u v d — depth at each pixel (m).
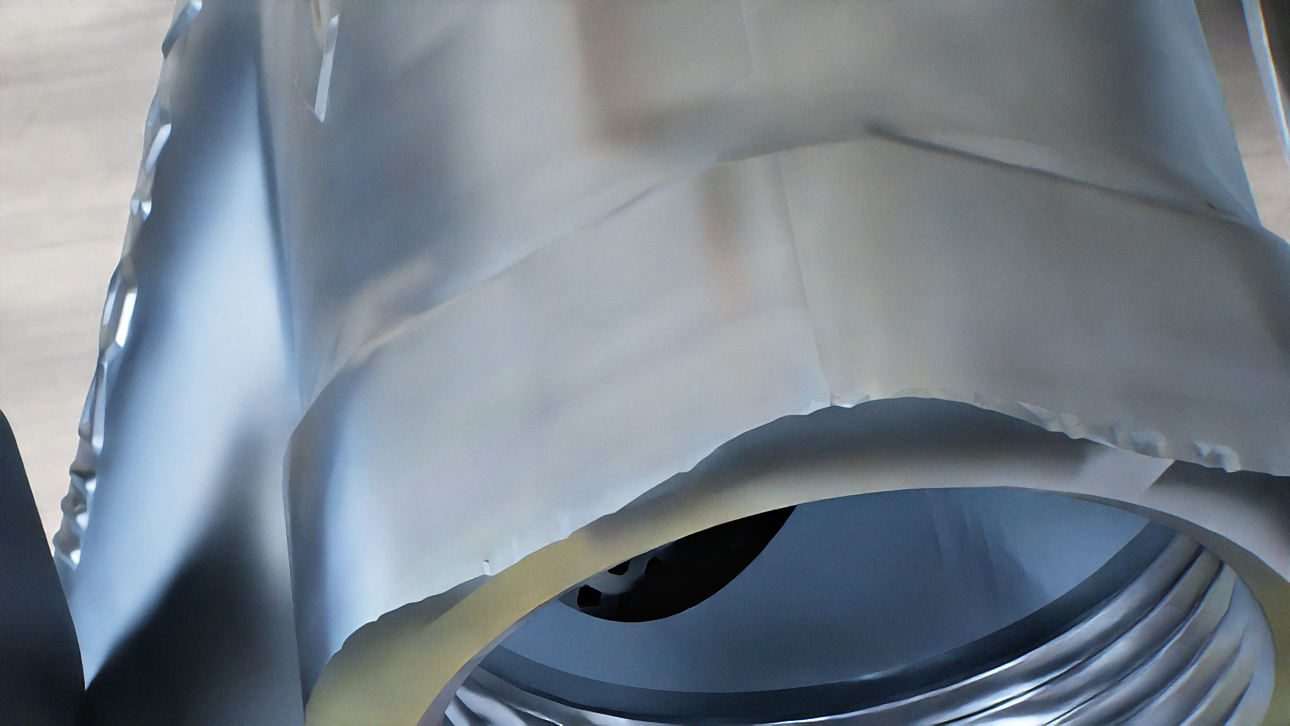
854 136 0.162
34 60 0.274
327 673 0.166
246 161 0.202
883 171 0.160
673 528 0.158
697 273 0.159
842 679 0.201
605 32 0.171
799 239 0.158
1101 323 0.159
